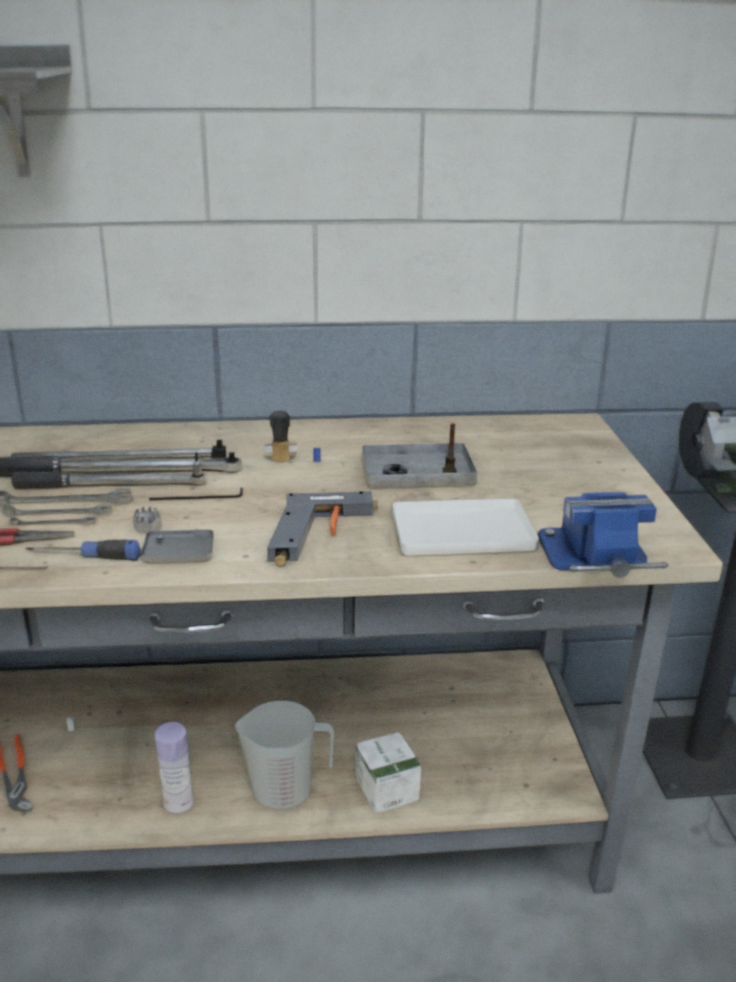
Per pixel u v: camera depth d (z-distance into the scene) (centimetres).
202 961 186.0
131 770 201.4
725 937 191.6
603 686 258.3
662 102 188.6
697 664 257.8
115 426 208.5
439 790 197.4
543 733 213.9
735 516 236.5
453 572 153.7
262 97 181.8
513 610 164.5
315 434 205.5
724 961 186.4
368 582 152.6
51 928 192.1
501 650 249.3
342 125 185.5
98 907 197.3
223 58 177.9
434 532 165.3
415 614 163.1
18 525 166.4
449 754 207.4
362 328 205.4
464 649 248.1
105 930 192.1
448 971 184.7
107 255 193.1
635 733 181.0
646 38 182.6
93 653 238.4
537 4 178.5
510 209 196.1
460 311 205.5
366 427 209.5
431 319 205.8
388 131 186.8
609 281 205.3
